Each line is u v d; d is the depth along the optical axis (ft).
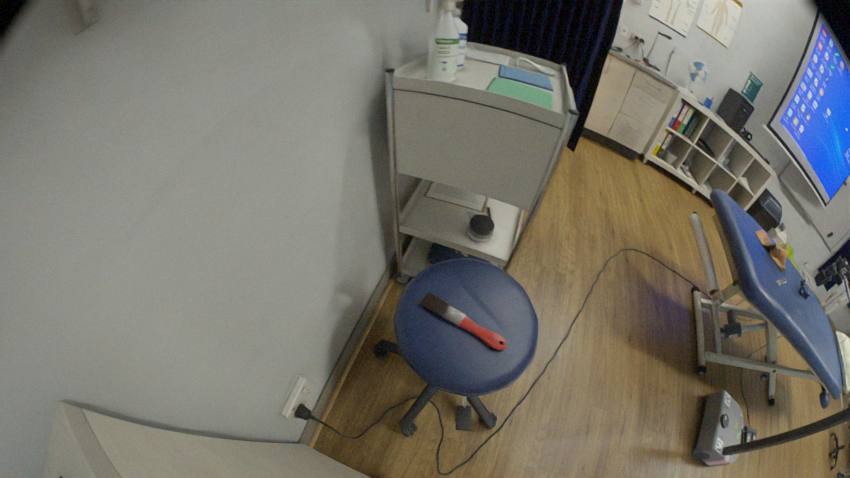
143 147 0.542
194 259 0.968
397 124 1.845
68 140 0.254
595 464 2.775
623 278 4.171
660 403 3.096
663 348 3.529
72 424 0.323
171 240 0.817
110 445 0.430
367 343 3.562
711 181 5.844
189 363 1.070
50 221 0.286
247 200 1.161
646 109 4.788
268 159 1.178
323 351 2.661
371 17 1.247
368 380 3.332
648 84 4.195
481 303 1.942
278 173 1.292
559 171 5.558
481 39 2.493
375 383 3.317
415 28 1.779
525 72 1.923
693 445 2.688
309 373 2.493
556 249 4.399
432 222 3.011
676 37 3.169
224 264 1.160
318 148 1.515
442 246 3.643
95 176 0.405
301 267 1.851
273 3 0.649
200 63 0.569
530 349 1.808
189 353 1.061
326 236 2.028
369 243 2.883
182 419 1.053
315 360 2.542
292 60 0.966
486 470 2.828
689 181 5.752
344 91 1.464
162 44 0.382
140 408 0.776
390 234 3.410
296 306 1.949
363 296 3.260
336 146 1.679
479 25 2.416
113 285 0.596
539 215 4.777
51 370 0.338
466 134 1.729
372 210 2.650
